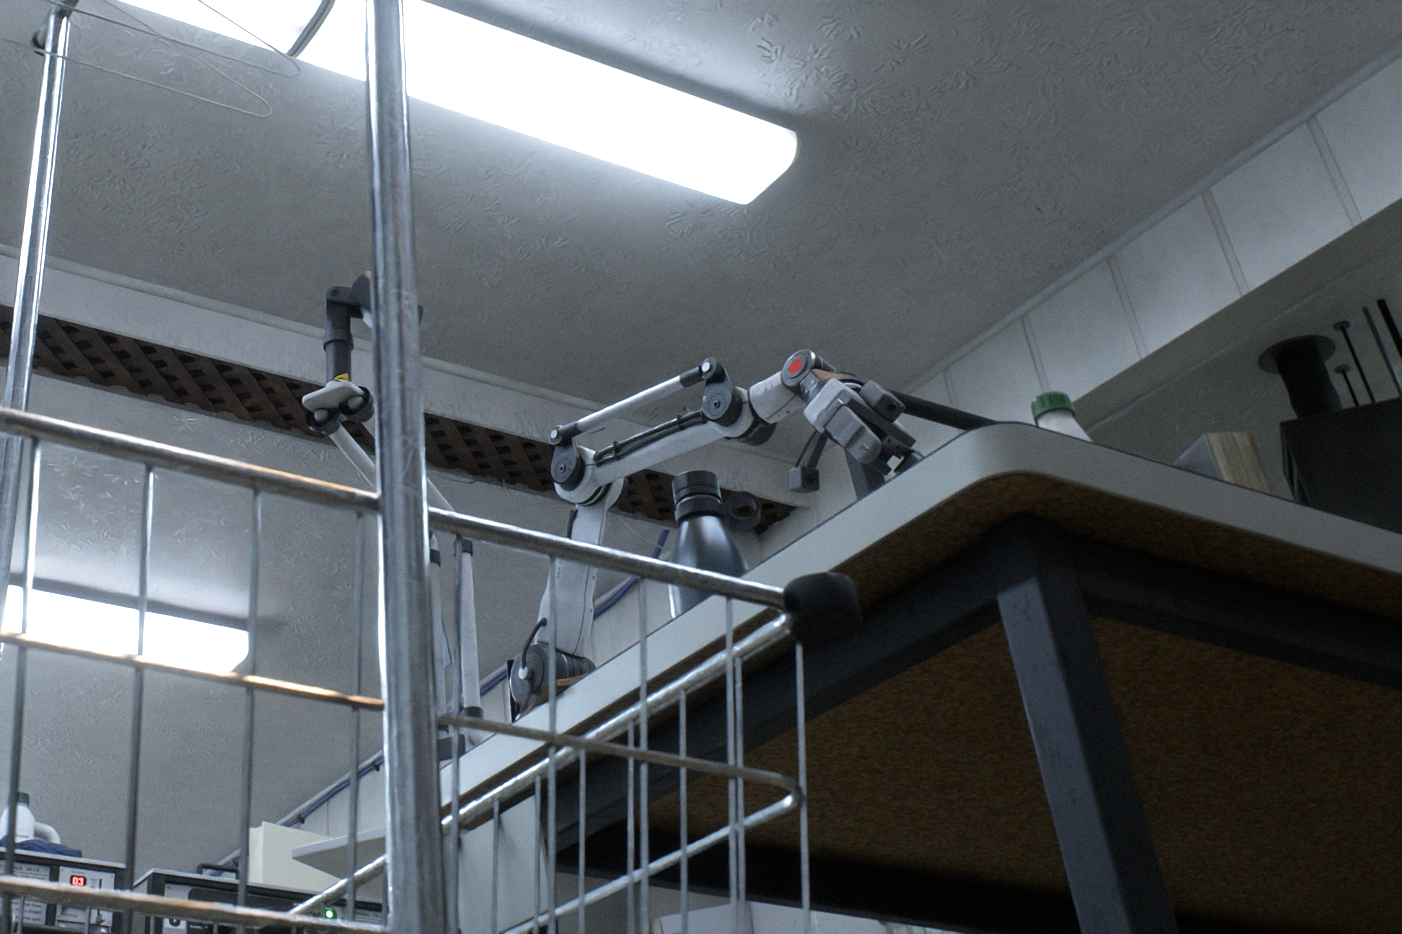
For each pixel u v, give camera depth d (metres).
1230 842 1.666
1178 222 4.355
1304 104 4.073
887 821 1.611
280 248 4.515
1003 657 1.305
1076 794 1.018
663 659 1.330
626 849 1.597
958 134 4.156
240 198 4.343
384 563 0.823
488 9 3.804
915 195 4.347
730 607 0.939
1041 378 4.638
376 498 0.863
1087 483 1.091
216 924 1.449
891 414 1.766
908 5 3.801
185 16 3.647
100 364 4.713
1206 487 1.146
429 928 0.721
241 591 6.178
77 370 4.737
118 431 5.268
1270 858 1.707
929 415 2.827
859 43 3.898
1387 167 3.871
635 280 4.639
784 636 0.984
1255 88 4.027
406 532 0.827
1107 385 4.468
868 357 4.952
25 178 4.275
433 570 2.010
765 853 1.666
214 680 0.785
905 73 3.979
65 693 6.929
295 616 6.350
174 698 6.977
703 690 1.354
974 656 1.303
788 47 3.907
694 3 3.792
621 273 4.613
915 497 1.129
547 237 4.482
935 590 1.167
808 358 1.877
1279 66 3.966
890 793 1.549
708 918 4.694
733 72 3.974
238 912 0.740
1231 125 4.134
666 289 4.674
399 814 0.750
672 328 4.827
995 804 1.574
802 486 1.825
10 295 4.441
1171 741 1.448
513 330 4.831
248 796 0.769
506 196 4.342
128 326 4.554
